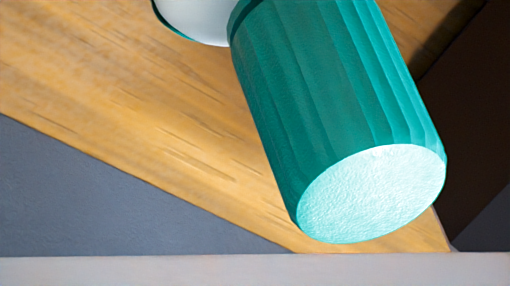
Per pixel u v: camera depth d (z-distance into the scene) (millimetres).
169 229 293
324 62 170
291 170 168
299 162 167
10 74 264
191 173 301
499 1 273
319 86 169
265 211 319
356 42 173
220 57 276
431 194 173
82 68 268
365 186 168
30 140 272
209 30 193
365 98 167
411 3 280
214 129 292
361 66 170
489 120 271
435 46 292
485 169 270
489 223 269
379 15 180
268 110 173
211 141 295
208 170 302
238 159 302
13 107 271
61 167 274
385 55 174
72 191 272
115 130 284
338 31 174
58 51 263
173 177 301
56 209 264
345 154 164
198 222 304
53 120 277
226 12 189
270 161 174
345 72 169
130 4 259
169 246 289
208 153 298
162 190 301
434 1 281
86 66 268
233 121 292
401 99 169
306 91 169
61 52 263
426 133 168
